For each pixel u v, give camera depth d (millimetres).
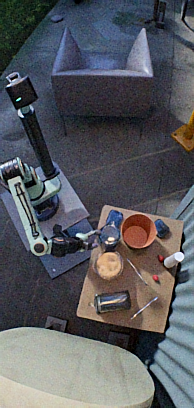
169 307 1031
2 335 687
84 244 779
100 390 429
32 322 1676
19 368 447
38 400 359
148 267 1029
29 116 741
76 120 2311
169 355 792
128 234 1081
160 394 729
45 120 2329
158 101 2377
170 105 2355
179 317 849
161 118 2294
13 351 552
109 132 2246
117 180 2067
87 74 1569
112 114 1920
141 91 1660
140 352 1310
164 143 2187
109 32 2883
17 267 1832
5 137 2278
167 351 826
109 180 2070
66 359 607
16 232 1934
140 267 1031
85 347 825
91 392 410
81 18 3068
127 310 967
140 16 3065
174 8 3212
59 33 2919
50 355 608
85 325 1662
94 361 651
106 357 739
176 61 2627
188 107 2344
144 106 1802
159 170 2089
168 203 1979
